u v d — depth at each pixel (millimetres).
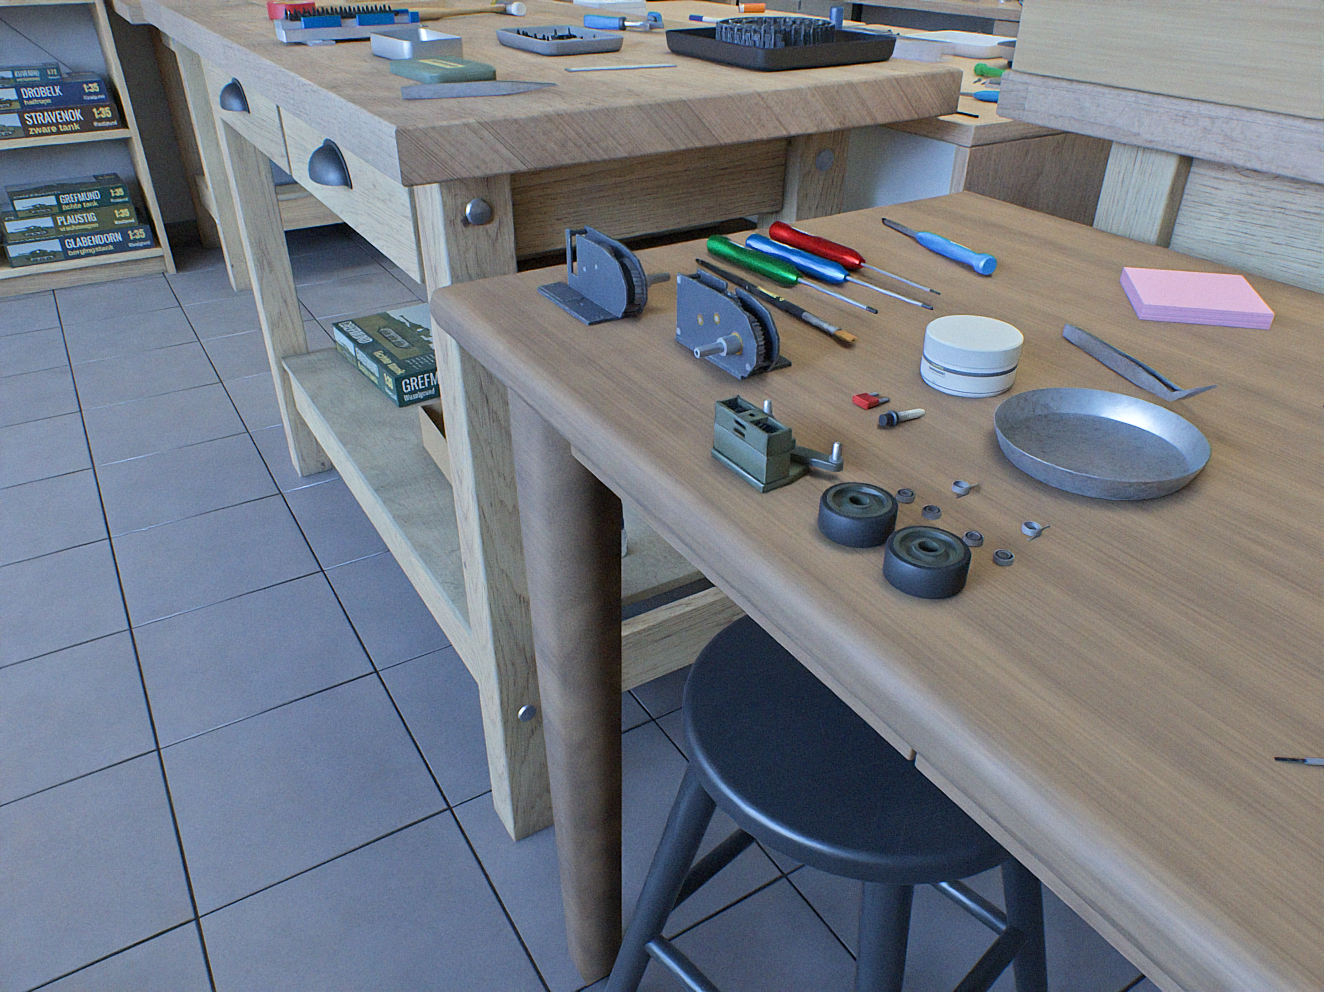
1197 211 810
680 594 1609
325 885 1131
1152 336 595
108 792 1249
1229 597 371
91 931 1080
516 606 1012
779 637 506
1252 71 691
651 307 636
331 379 1721
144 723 1354
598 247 610
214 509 1833
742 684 770
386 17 1034
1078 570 386
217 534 1760
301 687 1417
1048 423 493
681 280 564
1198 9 711
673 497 442
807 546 400
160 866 1153
